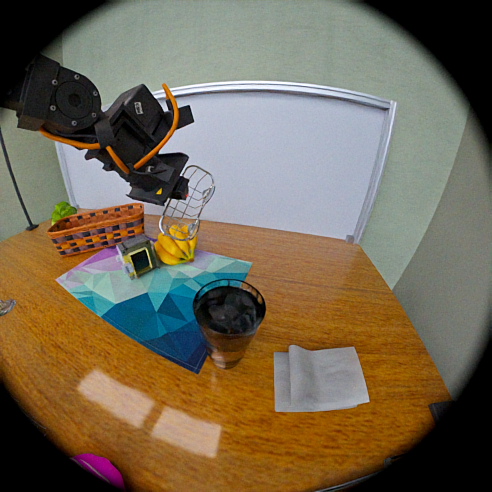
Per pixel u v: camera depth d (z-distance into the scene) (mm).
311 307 372
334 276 470
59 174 1064
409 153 608
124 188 807
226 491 105
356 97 406
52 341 234
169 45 633
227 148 619
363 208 593
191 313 348
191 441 153
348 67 521
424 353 232
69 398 163
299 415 184
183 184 255
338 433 154
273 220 722
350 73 532
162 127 234
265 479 116
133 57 691
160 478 110
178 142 642
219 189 708
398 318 321
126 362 238
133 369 230
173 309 353
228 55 621
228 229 718
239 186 684
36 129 113
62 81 94
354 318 336
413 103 495
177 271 466
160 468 119
